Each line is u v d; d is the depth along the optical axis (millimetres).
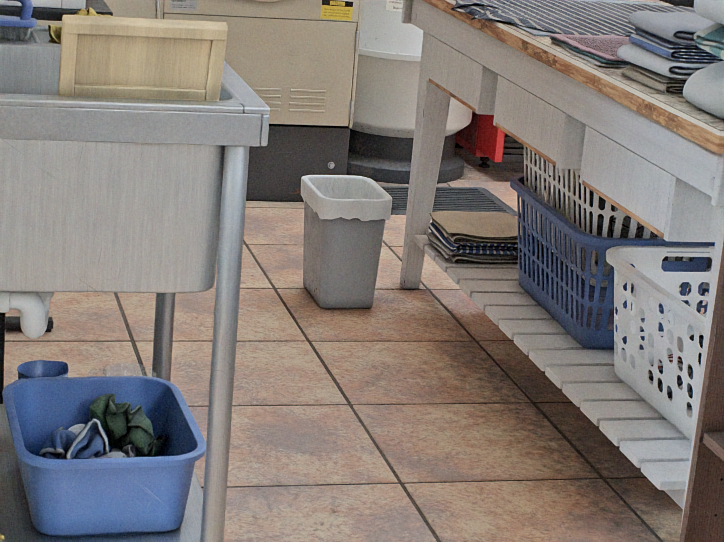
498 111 3961
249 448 3615
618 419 3409
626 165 3249
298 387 3998
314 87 5600
